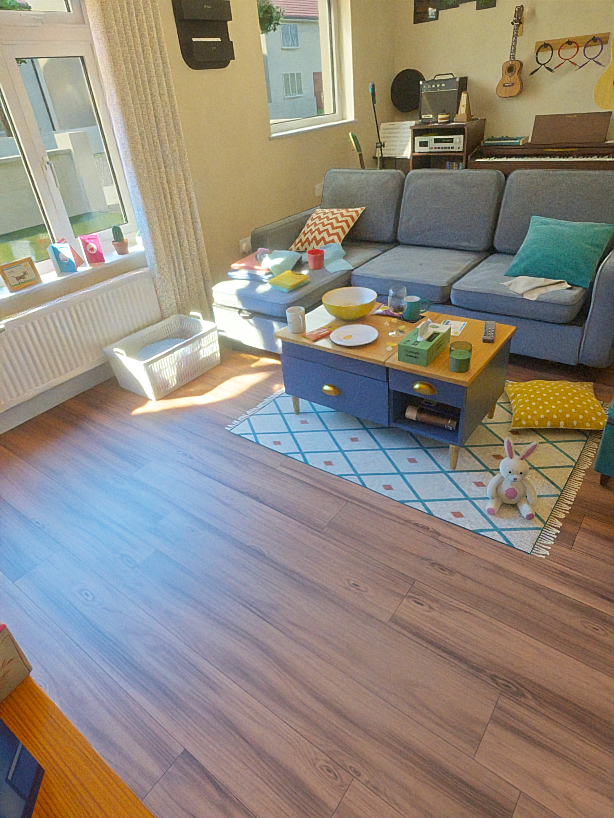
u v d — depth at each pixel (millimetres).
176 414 2588
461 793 1123
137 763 1233
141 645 1501
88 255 2770
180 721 1308
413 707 1285
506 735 1212
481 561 1646
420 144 4320
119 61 2441
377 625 1487
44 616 1619
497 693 1295
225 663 1430
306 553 1740
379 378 1997
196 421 2514
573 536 1698
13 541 1919
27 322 2456
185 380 2842
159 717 1321
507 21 3837
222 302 2920
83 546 1863
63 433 2532
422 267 2862
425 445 2175
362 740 1231
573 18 3601
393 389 1980
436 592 1563
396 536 1768
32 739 591
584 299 2425
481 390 1947
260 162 3520
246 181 3464
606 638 1391
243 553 1766
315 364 2179
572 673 1320
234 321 2946
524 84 3964
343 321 2276
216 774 1198
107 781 547
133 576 1724
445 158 4593
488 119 4232
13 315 2446
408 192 3123
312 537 1799
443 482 1969
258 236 3267
